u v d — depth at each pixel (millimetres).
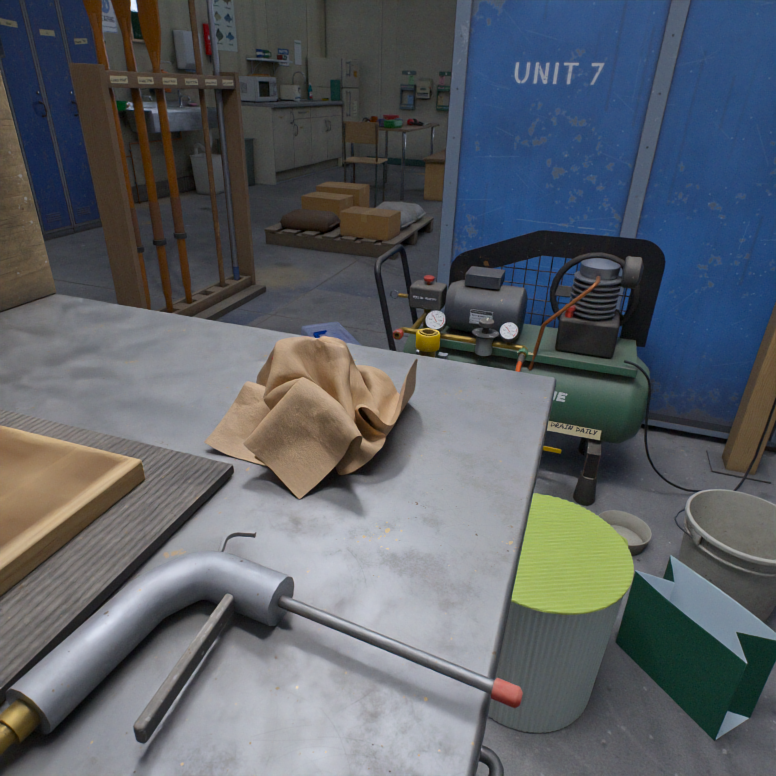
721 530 1604
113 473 427
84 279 3797
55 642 328
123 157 2592
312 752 284
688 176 1903
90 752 283
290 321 3258
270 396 481
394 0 8651
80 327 744
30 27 4220
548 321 1722
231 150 3342
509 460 508
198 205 6085
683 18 1735
